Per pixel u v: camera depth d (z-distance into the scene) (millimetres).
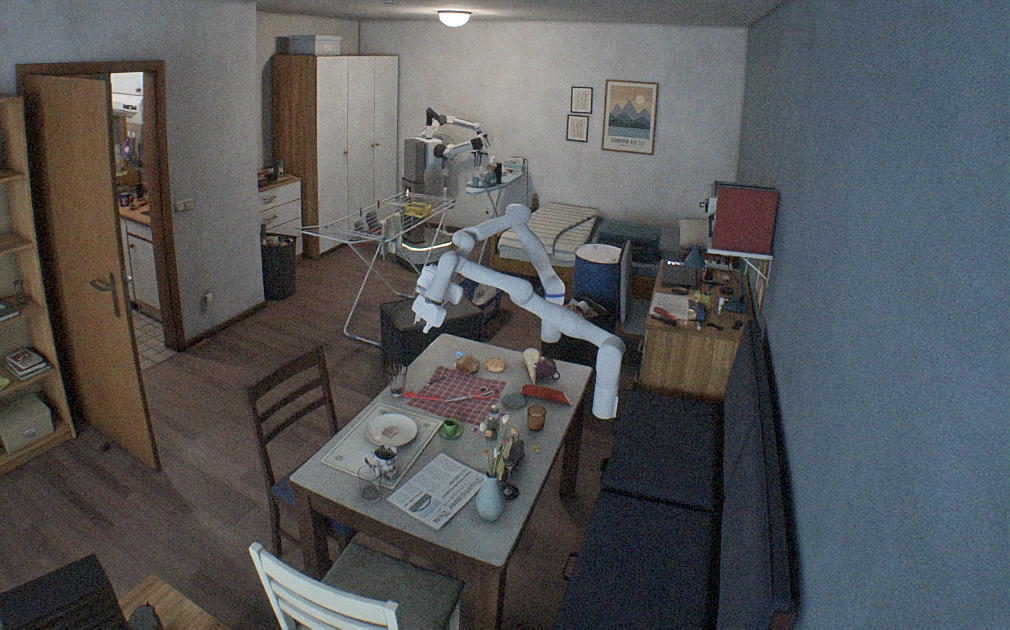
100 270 2192
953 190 722
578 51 5592
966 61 706
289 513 2123
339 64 5372
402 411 1951
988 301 569
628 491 1893
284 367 1973
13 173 2183
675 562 1508
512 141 5961
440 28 6192
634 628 1264
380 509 1447
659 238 4483
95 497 1986
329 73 5235
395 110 6430
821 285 1486
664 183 5350
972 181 662
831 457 1069
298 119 5196
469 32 6055
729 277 3282
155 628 1068
